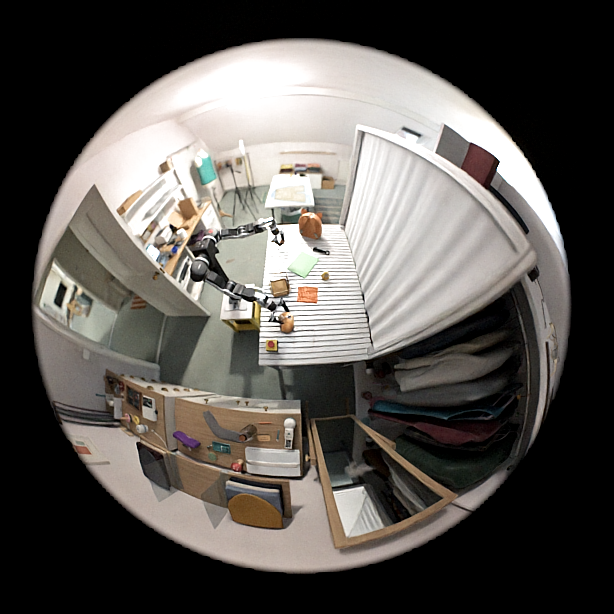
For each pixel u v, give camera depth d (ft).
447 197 0.992
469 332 1.322
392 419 2.671
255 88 2.233
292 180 7.164
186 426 2.405
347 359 3.222
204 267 2.688
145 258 2.864
